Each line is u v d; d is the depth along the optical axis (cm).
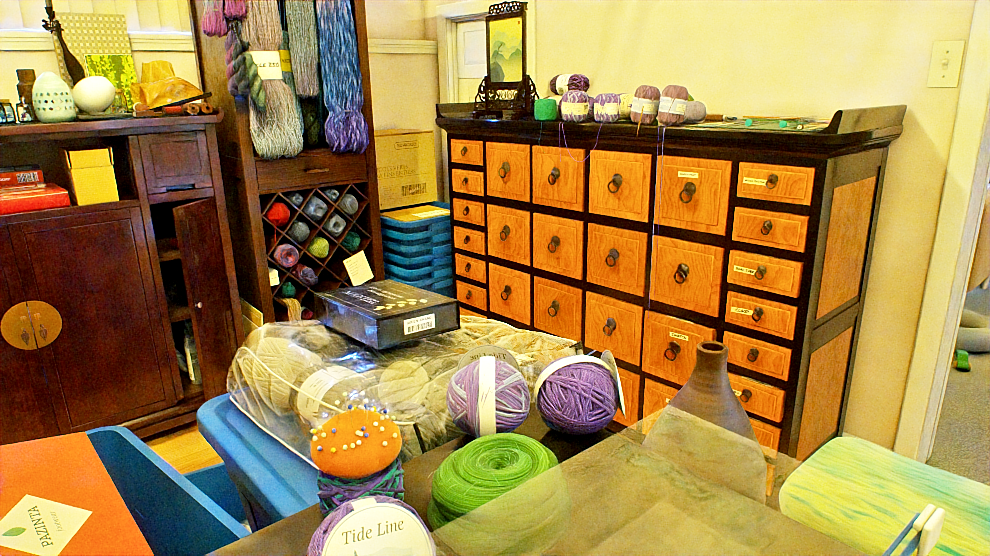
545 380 67.2
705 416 71.1
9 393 183.6
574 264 210.4
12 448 84.5
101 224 190.8
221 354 218.2
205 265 207.7
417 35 312.8
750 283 164.1
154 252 202.5
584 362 67.3
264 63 208.9
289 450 98.6
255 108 209.6
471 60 301.4
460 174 246.4
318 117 240.0
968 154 158.4
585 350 216.2
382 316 96.0
